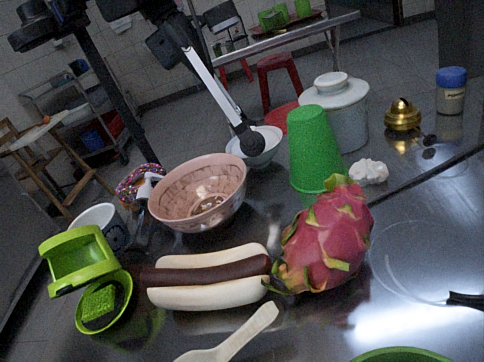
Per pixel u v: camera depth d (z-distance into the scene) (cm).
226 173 45.3
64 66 296.2
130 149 298.8
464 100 44.4
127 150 299.6
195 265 31.4
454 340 20.0
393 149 41.1
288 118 36.8
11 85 220.3
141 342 29.9
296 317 26.7
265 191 43.5
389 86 216.9
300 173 39.2
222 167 45.4
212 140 246.8
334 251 23.9
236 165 42.7
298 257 25.2
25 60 241.3
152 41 39.5
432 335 21.1
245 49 138.7
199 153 235.2
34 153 223.1
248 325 24.2
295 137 36.7
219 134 251.8
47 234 174.7
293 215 37.5
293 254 25.7
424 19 325.9
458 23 77.7
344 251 24.0
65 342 33.0
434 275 24.9
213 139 247.7
